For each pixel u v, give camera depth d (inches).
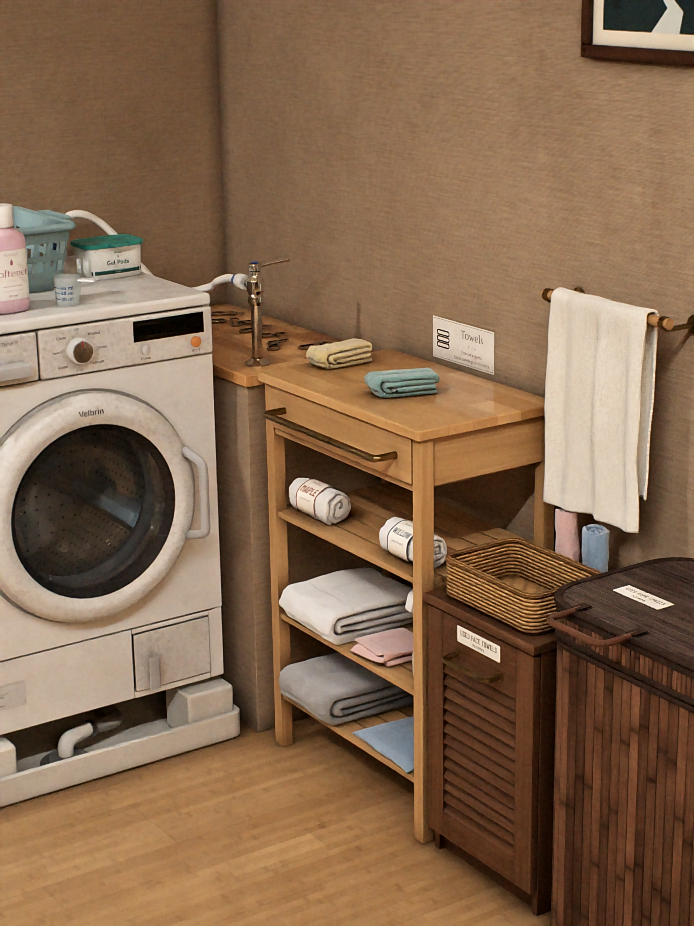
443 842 130.21
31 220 144.85
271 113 155.08
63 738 142.77
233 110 160.48
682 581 113.56
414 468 123.01
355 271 148.29
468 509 140.66
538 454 128.46
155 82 158.12
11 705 137.46
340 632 136.59
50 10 150.99
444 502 143.30
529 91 125.39
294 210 154.71
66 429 132.47
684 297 115.95
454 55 131.87
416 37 135.42
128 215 159.76
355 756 144.98
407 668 132.50
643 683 104.54
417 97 136.67
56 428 131.81
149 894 124.74
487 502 138.34
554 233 125.83
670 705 103.02
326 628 136.05
